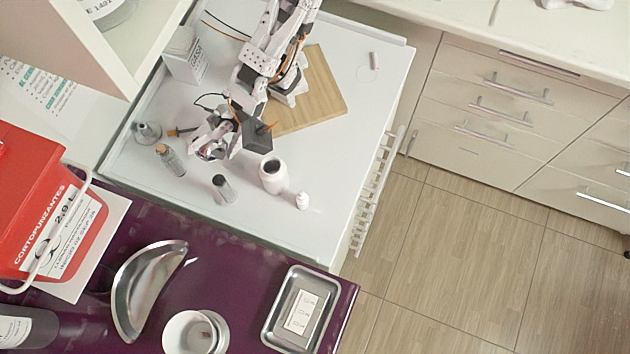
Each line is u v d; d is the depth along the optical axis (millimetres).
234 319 719
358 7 1098
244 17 963
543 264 1633
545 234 1667
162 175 852
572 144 1262
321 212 825
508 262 1637
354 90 904
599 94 1052
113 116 853
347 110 876
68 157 776
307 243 807
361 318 1582
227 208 830
